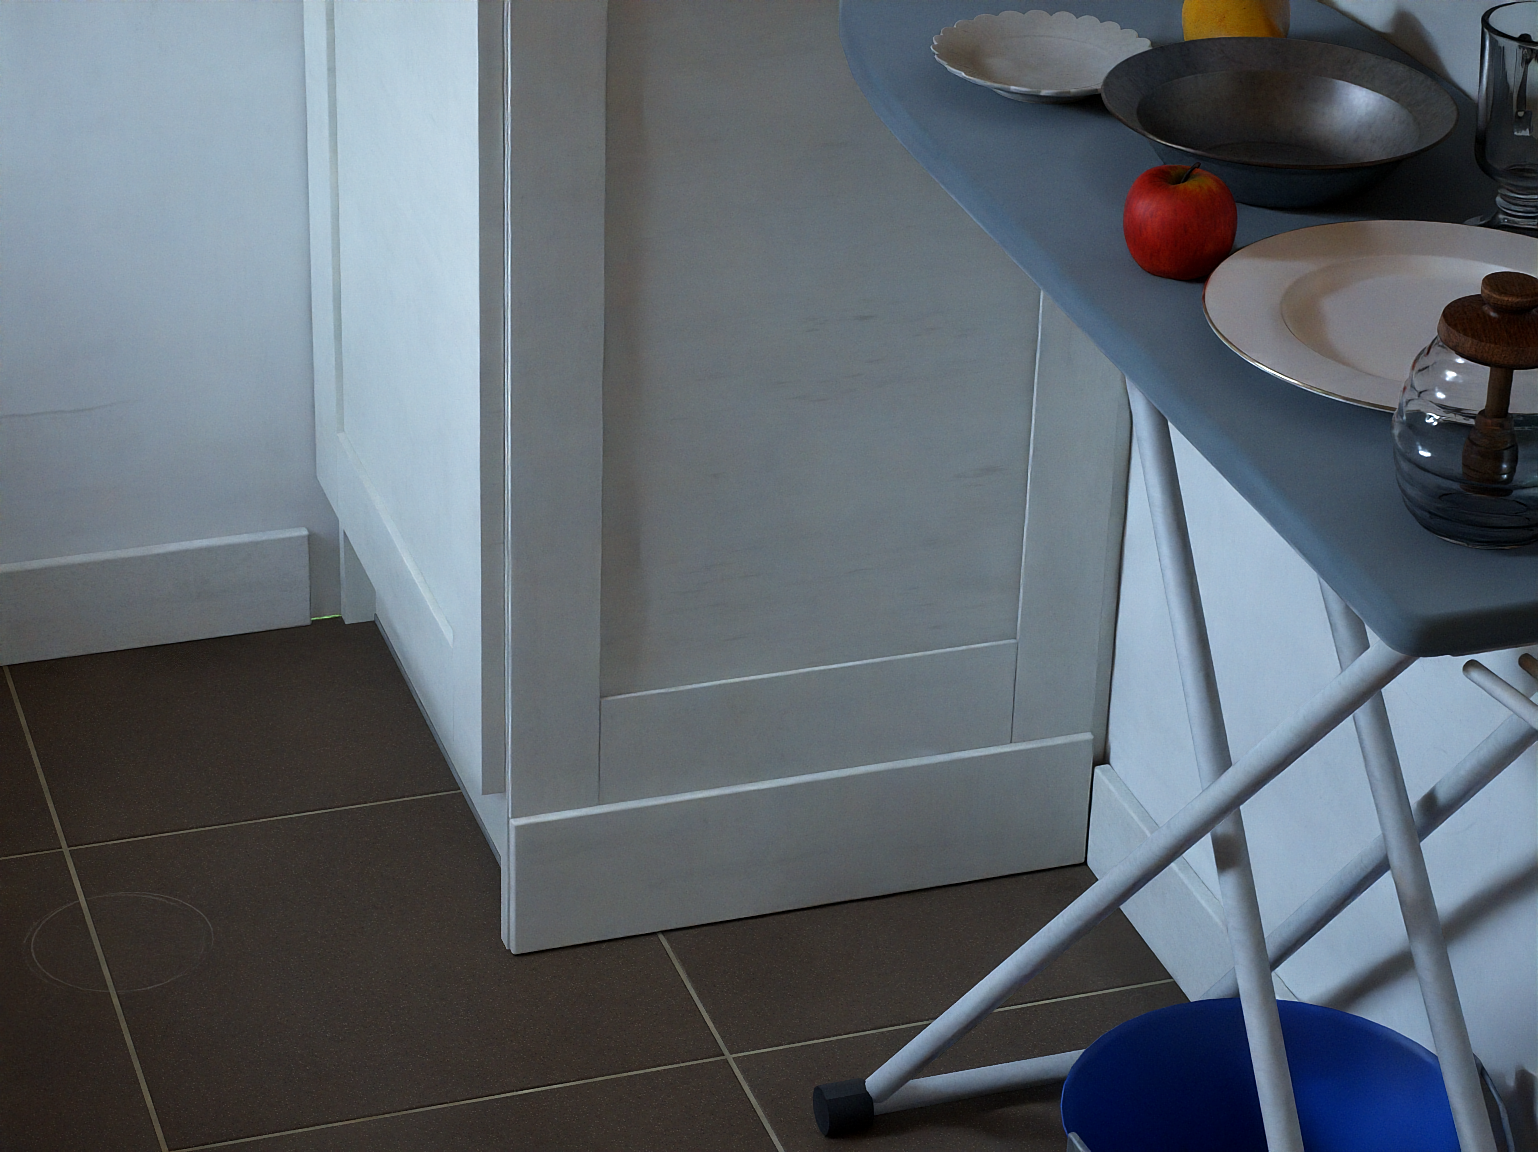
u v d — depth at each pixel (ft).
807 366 9.855
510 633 9.909
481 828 10.914
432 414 10.225
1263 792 9.766
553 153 9.319
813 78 9.479
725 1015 10.151
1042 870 10.833
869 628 10.294
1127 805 10.529
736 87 9.421
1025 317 10.003
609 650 10.055
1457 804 8.064
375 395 10.889
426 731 11.402
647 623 10.055
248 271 11.379
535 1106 9.768
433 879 10.691
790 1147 9.649
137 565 11.652
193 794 11.046
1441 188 7.775
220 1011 10.094
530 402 9.614
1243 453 6.674
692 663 10.160
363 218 10.740
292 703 11.522
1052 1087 9.913
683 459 9.861
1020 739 10.607
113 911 10.498
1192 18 8.250
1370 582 6.266
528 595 9.873
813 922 10.559
